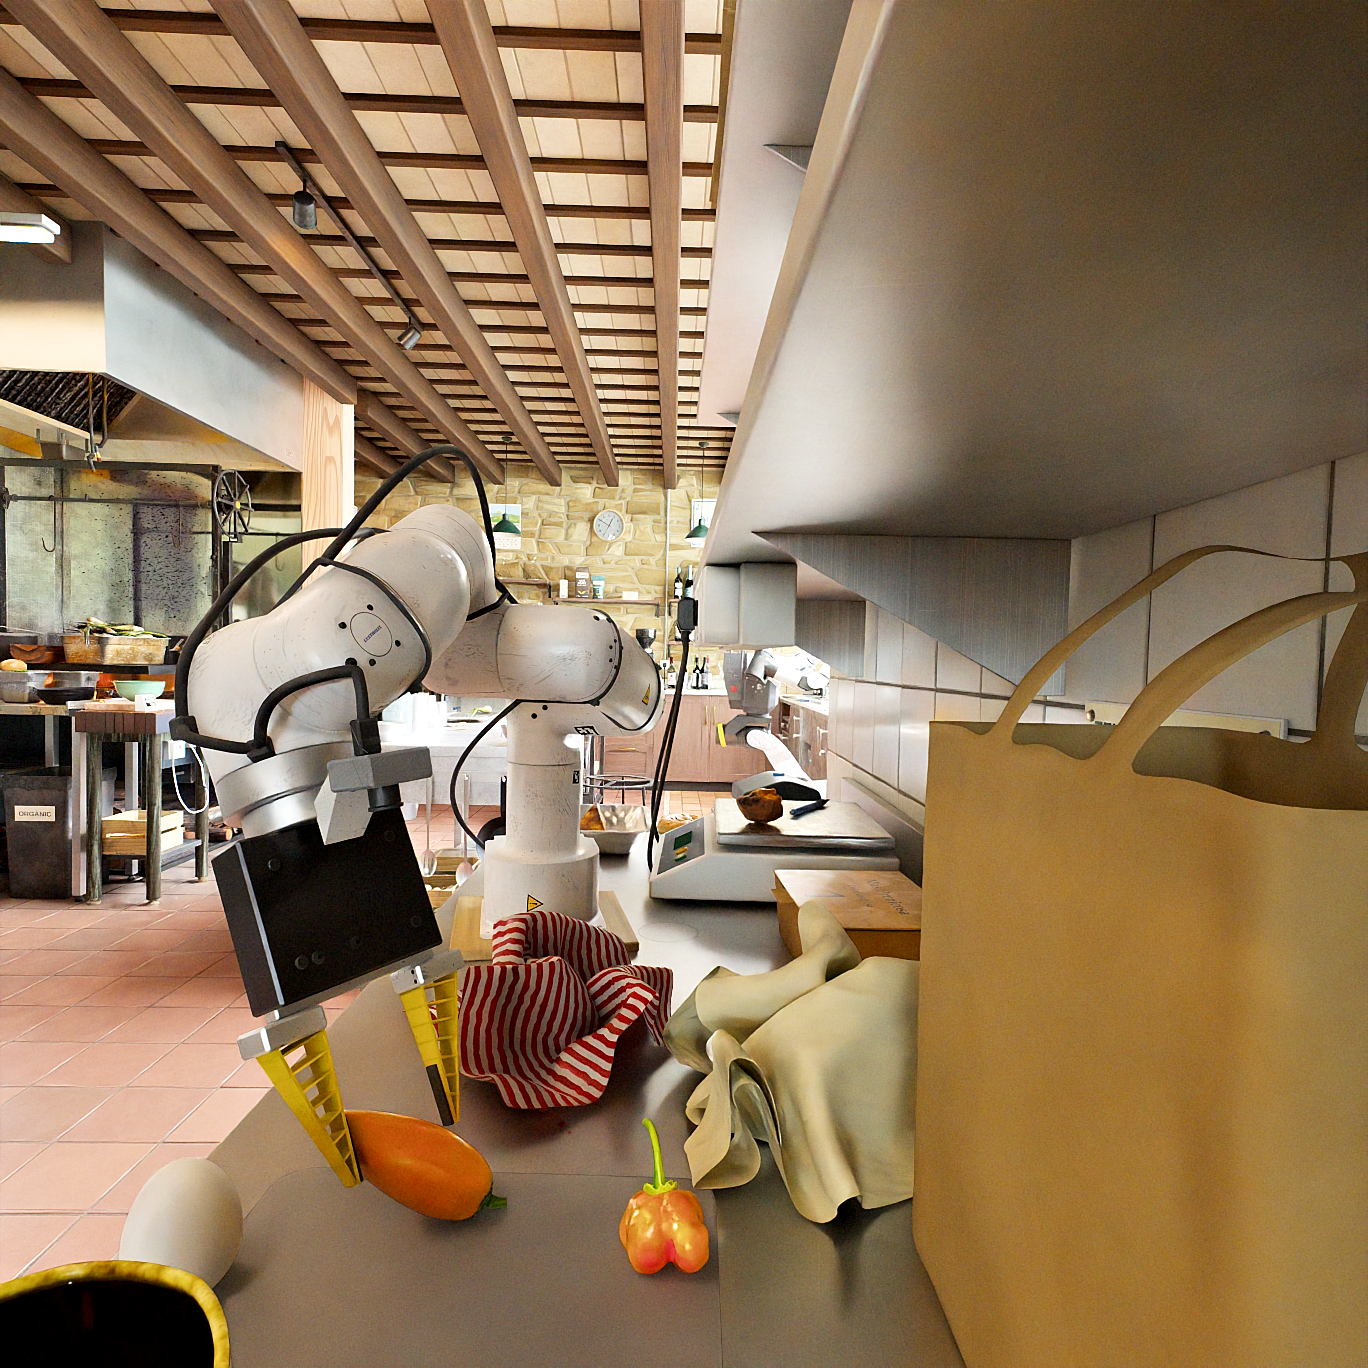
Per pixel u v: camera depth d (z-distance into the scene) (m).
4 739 4.258
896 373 0.302
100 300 3.552
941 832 0.392
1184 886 0.209
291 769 0.422
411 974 0.453
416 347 4.805
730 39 0.591
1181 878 0.211
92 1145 1.991
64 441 5.113
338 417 5.416
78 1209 1.769
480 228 3.496
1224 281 0.227
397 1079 0.576
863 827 1.043
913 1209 0.420
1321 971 0.175
